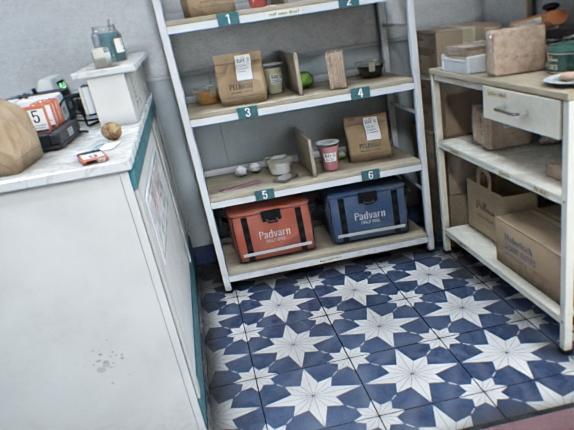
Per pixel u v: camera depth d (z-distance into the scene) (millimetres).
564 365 1693
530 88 1575
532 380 1653
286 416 1659
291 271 2557
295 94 2270
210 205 2287
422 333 1955
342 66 2187
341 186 2527
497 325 1937
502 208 2125
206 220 2696
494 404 1583
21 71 2329
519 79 1708
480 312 2025
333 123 2625
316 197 2746
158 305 1364
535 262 1853
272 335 2080
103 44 1919
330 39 2486
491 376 1694
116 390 1432
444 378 1716
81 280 1308
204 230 2713
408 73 2597
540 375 1667
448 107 2310
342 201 2442
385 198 2461
